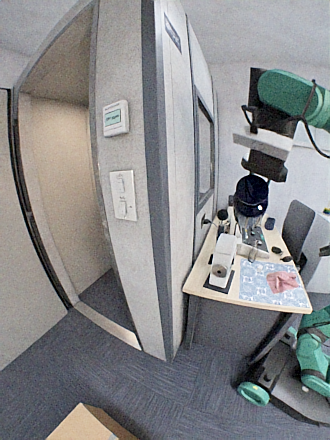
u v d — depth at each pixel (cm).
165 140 34.9
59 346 82.9
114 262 56.6
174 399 56.0
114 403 51.6
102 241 171.7
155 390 61.9
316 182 114.6
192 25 62.4
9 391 37.3
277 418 32.8
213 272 58.9
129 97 31.5
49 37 32.0
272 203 145.5
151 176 36.7
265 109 21.0
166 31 25.6
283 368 51.8
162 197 37.6
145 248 46.7
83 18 25.4
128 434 32.8
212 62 111.2
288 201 136.2
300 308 42.5
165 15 22.8
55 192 111.0
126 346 92.9
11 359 56.2
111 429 29.1
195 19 56.1
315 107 12.5
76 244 137.6
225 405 48.4
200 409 48.6
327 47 43.6
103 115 34.0
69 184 122.9
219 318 70.9
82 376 64.9
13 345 61.3
